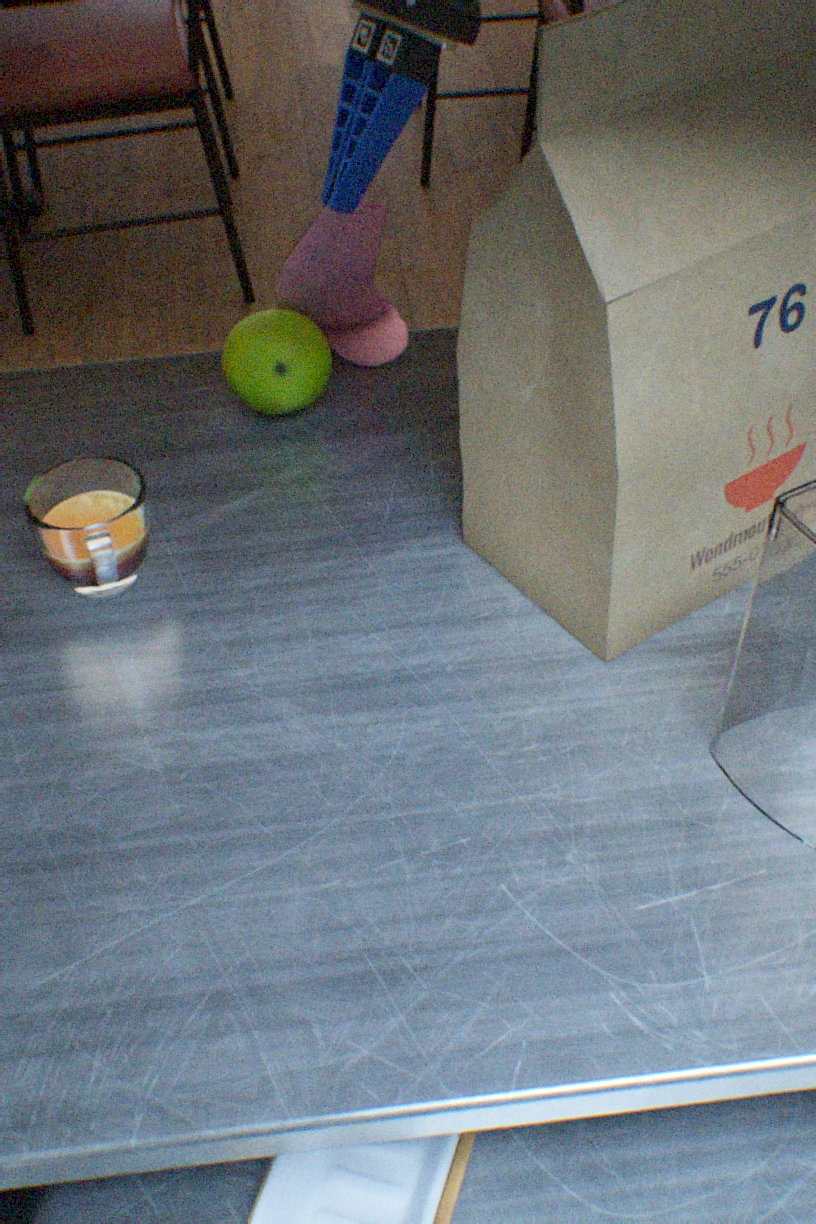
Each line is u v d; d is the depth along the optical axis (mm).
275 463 937
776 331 732
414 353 1016
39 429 973
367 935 685
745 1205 809
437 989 663
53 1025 659
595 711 777
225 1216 818
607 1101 633
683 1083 630
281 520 897
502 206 706
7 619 846
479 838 721
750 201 703
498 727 772
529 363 749
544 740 764
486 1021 651
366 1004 659
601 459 721
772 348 736
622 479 719
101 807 746
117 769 763
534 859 711
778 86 710
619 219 673
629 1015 650
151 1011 662
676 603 808
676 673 793
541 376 746
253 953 681
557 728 769
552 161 657
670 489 746
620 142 672
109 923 696
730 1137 837
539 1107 631
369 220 948
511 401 774
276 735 775
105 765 765
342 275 963
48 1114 629
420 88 880
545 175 664
